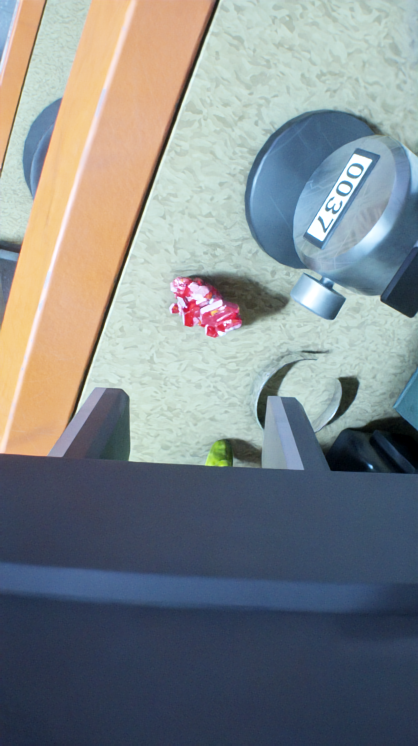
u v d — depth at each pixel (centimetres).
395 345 31.4
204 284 23.7
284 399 13.5
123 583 5.5
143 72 18.6
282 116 21.4
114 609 5.4
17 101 67.9
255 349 27.6
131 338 24.5
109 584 5.5
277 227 23.1
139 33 17.8
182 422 28.4
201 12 18.1
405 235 18.3
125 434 13.4
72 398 24.9
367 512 6.7
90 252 21.5
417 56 22.1
